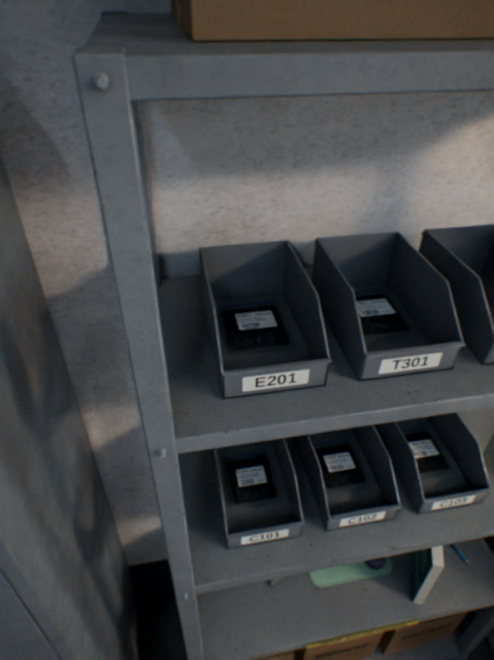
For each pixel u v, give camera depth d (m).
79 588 0.882
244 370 0.609
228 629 1.163
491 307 0.816
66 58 0.657
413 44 0.394
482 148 0.866
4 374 0.620
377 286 0.866
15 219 0.741
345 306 0.690
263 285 0.823
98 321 0.936
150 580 1.637
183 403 0.633
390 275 0.850
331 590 1.239
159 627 1.645
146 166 0.726
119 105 0.341
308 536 0.921
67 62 0.660
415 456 1.041
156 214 0.823
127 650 1.331
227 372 0.605
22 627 0.699
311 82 0.358
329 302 0.757
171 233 0.850
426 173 0.875
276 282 0.825
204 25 0.380
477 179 0.904
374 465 1.018
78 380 1.020
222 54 0.337
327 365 0.638
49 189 0.762
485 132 0.848
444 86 0.380
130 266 0.422
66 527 0.838
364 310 0.762
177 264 0.892
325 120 0.779
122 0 0.630
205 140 0.762
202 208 0.832
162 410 0.544
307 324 0.709
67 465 0.893
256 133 0.771
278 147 0.792
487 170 0.896
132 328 0.465
